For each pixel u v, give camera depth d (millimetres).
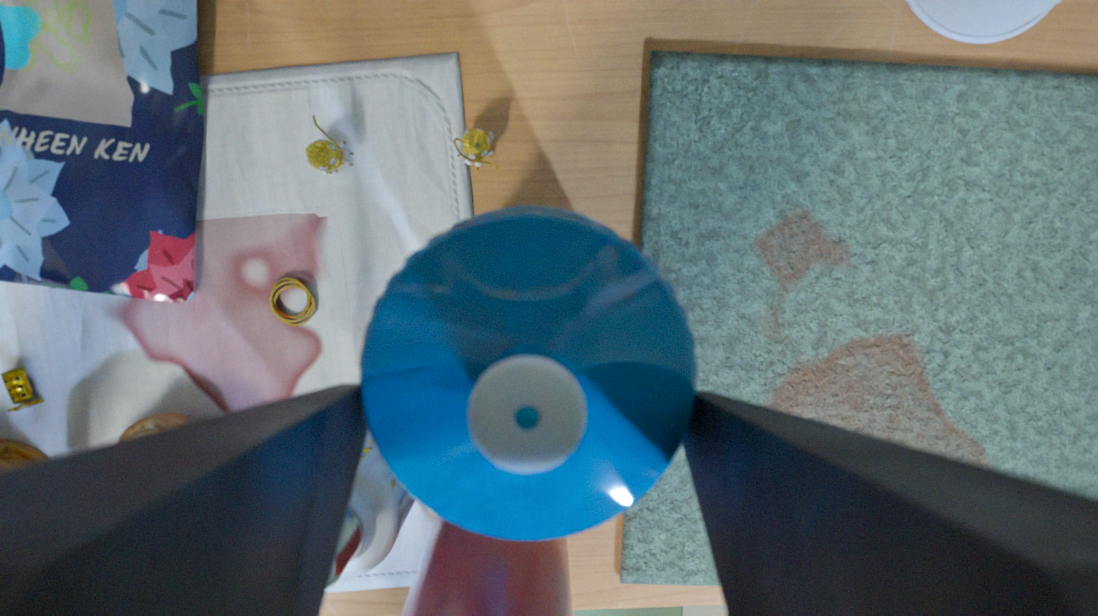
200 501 59
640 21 283
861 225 293
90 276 284
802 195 290
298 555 88
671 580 314
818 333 299
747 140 286
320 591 99
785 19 283
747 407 110
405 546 315
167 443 71
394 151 288
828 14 283
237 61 283
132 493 53
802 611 78
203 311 298
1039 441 307
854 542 67
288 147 288
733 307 296
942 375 303
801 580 78
